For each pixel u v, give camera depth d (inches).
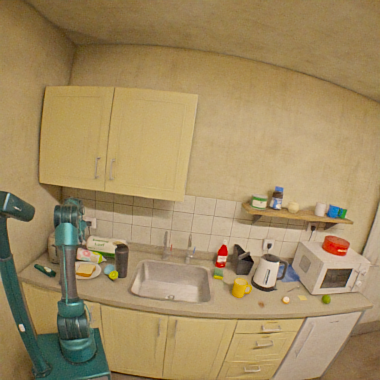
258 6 28.70
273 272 49.82
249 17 32.63
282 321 43.71
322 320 44.20
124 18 36.65
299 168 58.81
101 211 59.69
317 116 55.53
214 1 29.39
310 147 57.52
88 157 44.94
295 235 63.11
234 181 59.16
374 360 55.02
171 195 47.39
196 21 36.85
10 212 17.10
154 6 32.26
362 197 61.50
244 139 56.70
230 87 53.50
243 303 44.95
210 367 46.83
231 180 59.08
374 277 62.72
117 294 41.97
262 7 28.74
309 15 27.43
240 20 34.23
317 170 59.08
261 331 44.15
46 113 42.21
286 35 35.96
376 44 27.97
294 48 40.39
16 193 38.74
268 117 55.48
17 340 36.43
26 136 39.36
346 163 58.81
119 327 42.80
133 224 60.78
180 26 39.48
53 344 28.57
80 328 26.33
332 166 58.91
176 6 32.00
